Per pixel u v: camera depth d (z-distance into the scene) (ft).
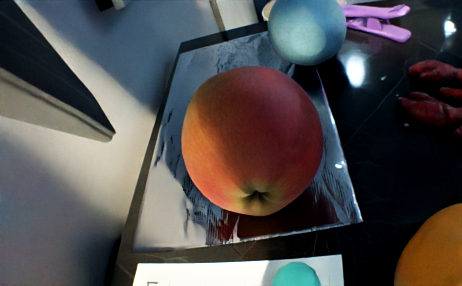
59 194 0.544
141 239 0.607
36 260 0.457
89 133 0.186
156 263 0.562
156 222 0.626
